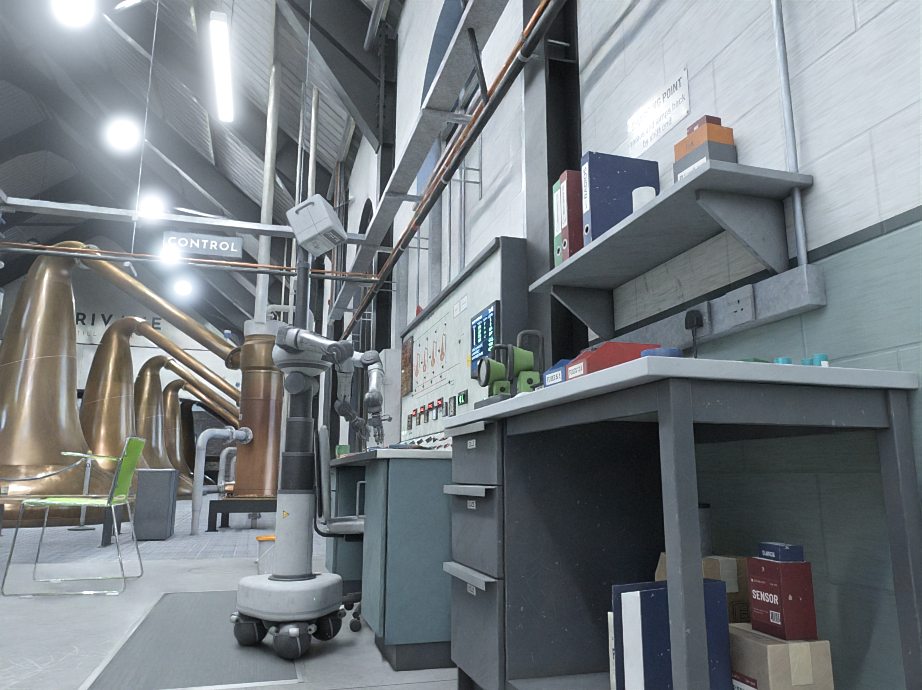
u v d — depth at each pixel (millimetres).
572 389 1324
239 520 10534
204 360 28822
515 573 1742
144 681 2187
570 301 2273
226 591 3932
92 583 4226
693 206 1612
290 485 2690
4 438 9604
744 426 1600
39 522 8946
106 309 28197
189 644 2675
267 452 8809
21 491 8962
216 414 30837
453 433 2094
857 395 1200
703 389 1112
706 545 1571
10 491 8903
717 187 1507
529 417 1650
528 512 1783
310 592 2499
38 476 9296
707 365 1101
